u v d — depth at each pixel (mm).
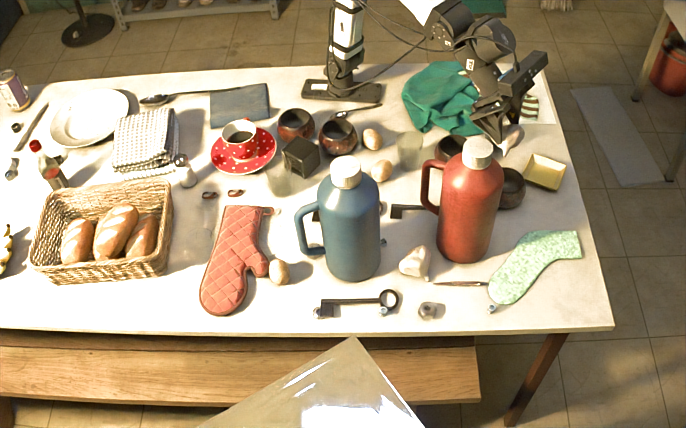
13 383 1352
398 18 2991
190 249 1207
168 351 1412
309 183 1305
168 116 1357
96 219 1258
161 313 1116
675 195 2202
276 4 2955
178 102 1499
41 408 1759
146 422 1733
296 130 1330
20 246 1230
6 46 3096
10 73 1449
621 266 2013
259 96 1487
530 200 1251
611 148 2352
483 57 1044
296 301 1123
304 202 1272
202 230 1237
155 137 1323
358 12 1240
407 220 1231
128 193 1231
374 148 1338
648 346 1817
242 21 3041
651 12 3015
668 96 2569
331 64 1369
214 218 1255
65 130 1441
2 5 3075
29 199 1316
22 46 3075
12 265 1198
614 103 2526
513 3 3061
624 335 1848
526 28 2911
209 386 1346
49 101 1543
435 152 1289
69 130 1452
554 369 1792
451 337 1402
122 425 1727
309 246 1178
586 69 2695
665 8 2108
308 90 1485
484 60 1054
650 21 2958
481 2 3065
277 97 1490
